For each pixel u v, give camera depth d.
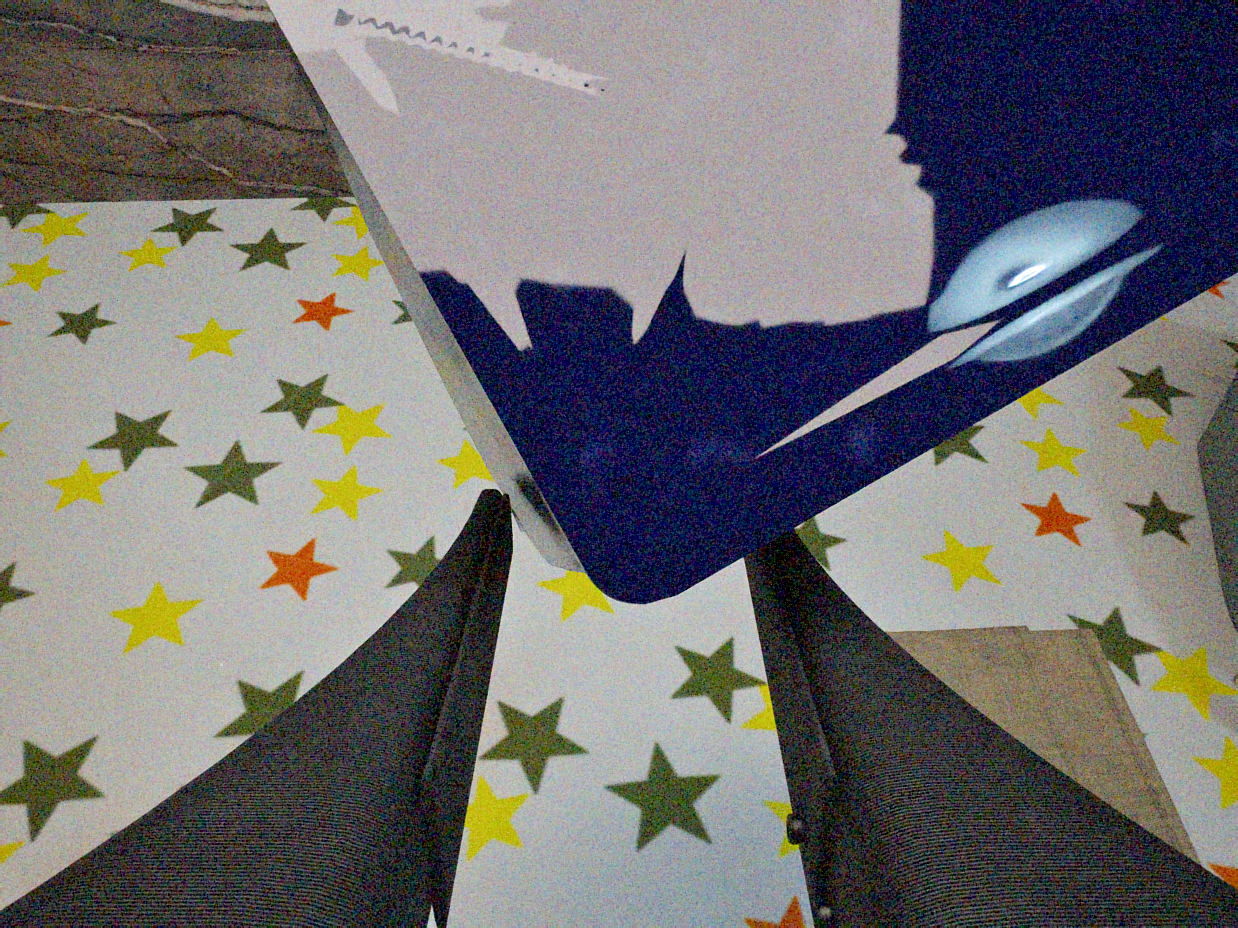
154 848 0.082
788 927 0.520
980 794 0.088
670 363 0.103
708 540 0.100
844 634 0.113
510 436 0.101
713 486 0.101
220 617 0.624
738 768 0.578
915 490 0.731
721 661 0.625
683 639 0.634
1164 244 0.108
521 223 0.105
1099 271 0.107
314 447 0.723
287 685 0.596
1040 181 0.109
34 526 0.662
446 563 0.131
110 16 0.794
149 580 0.639
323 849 0.083
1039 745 0.594
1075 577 0.686
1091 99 0.111
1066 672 0.632
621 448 0.101
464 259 0.104
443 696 0.107
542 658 0.618
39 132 0.853
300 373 0.774
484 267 0.104
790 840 0.103
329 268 0.862
